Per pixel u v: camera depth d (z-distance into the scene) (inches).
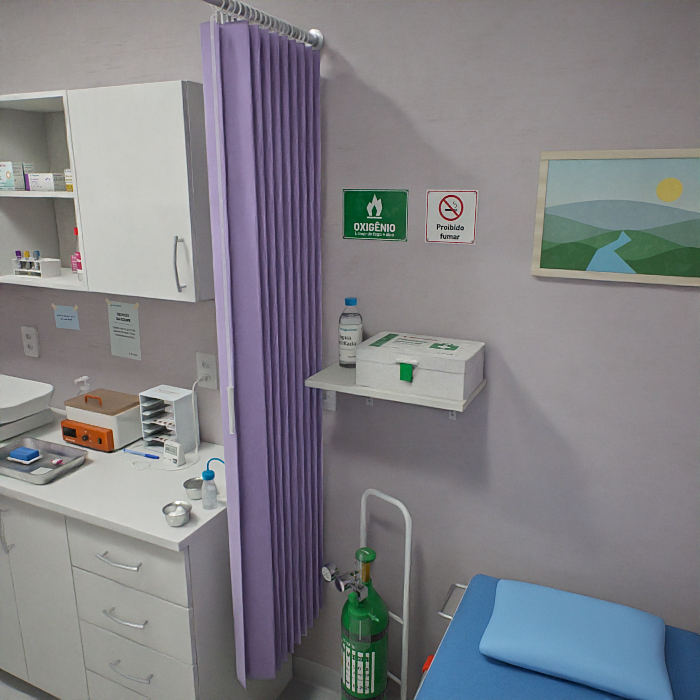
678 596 62.46
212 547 67.28
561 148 57.40
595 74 54.75
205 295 68.36
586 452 63.11
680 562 61.57
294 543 70.88
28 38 83.21
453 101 60.68
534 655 52.64
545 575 68.39
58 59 81.76
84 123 68.00
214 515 66.87
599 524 64.30
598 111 55.34
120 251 70.17
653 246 55.40
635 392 59.63
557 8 54.84
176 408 79.36
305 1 64.92
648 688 49.25
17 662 83.03
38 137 84.68
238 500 62.15
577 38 54.71
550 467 65.18
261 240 57.53
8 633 82.27
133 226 68.41
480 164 60.97
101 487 72.92
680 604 62.56
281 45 57.00
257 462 62.09
